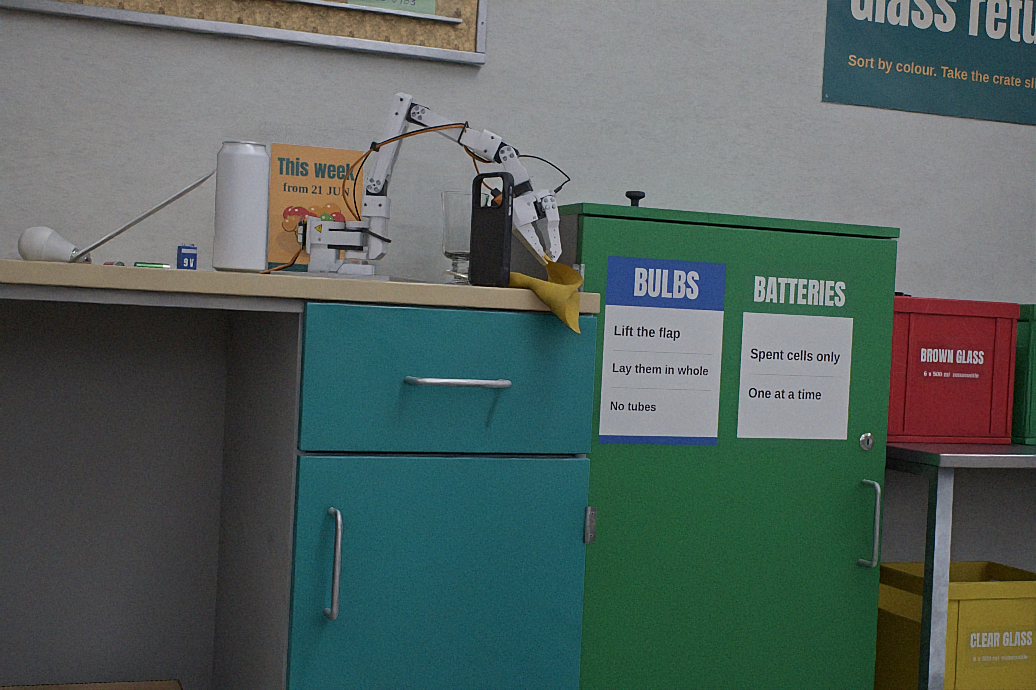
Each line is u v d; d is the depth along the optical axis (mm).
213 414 2288
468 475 1909
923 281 2794
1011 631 2500
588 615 2161
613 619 2177
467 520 1910
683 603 2220
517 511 1936
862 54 2721
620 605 2180
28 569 2195
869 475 2336
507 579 1934
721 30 2614
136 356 2241
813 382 2290
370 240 2005
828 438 2304
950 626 2453
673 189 2590
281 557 1879
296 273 1958
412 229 2414
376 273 2394
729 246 2227
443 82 2424
